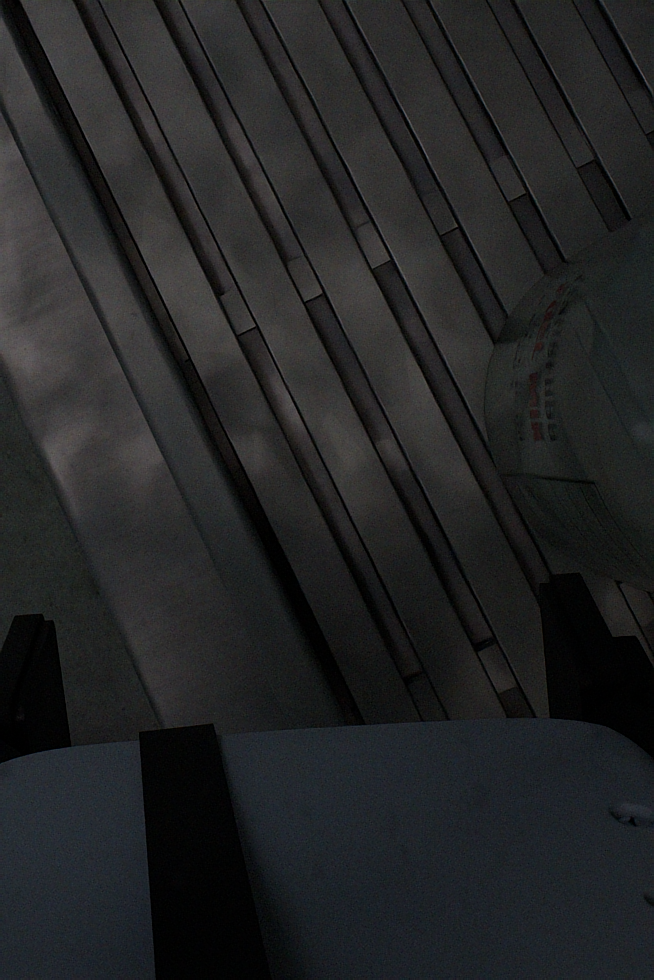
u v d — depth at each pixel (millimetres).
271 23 455
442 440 434
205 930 164
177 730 232
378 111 459
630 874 181
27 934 183
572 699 256
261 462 439
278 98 451
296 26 453
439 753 213
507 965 165
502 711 423
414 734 221
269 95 451
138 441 455
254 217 447
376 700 427
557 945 168
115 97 456
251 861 189
